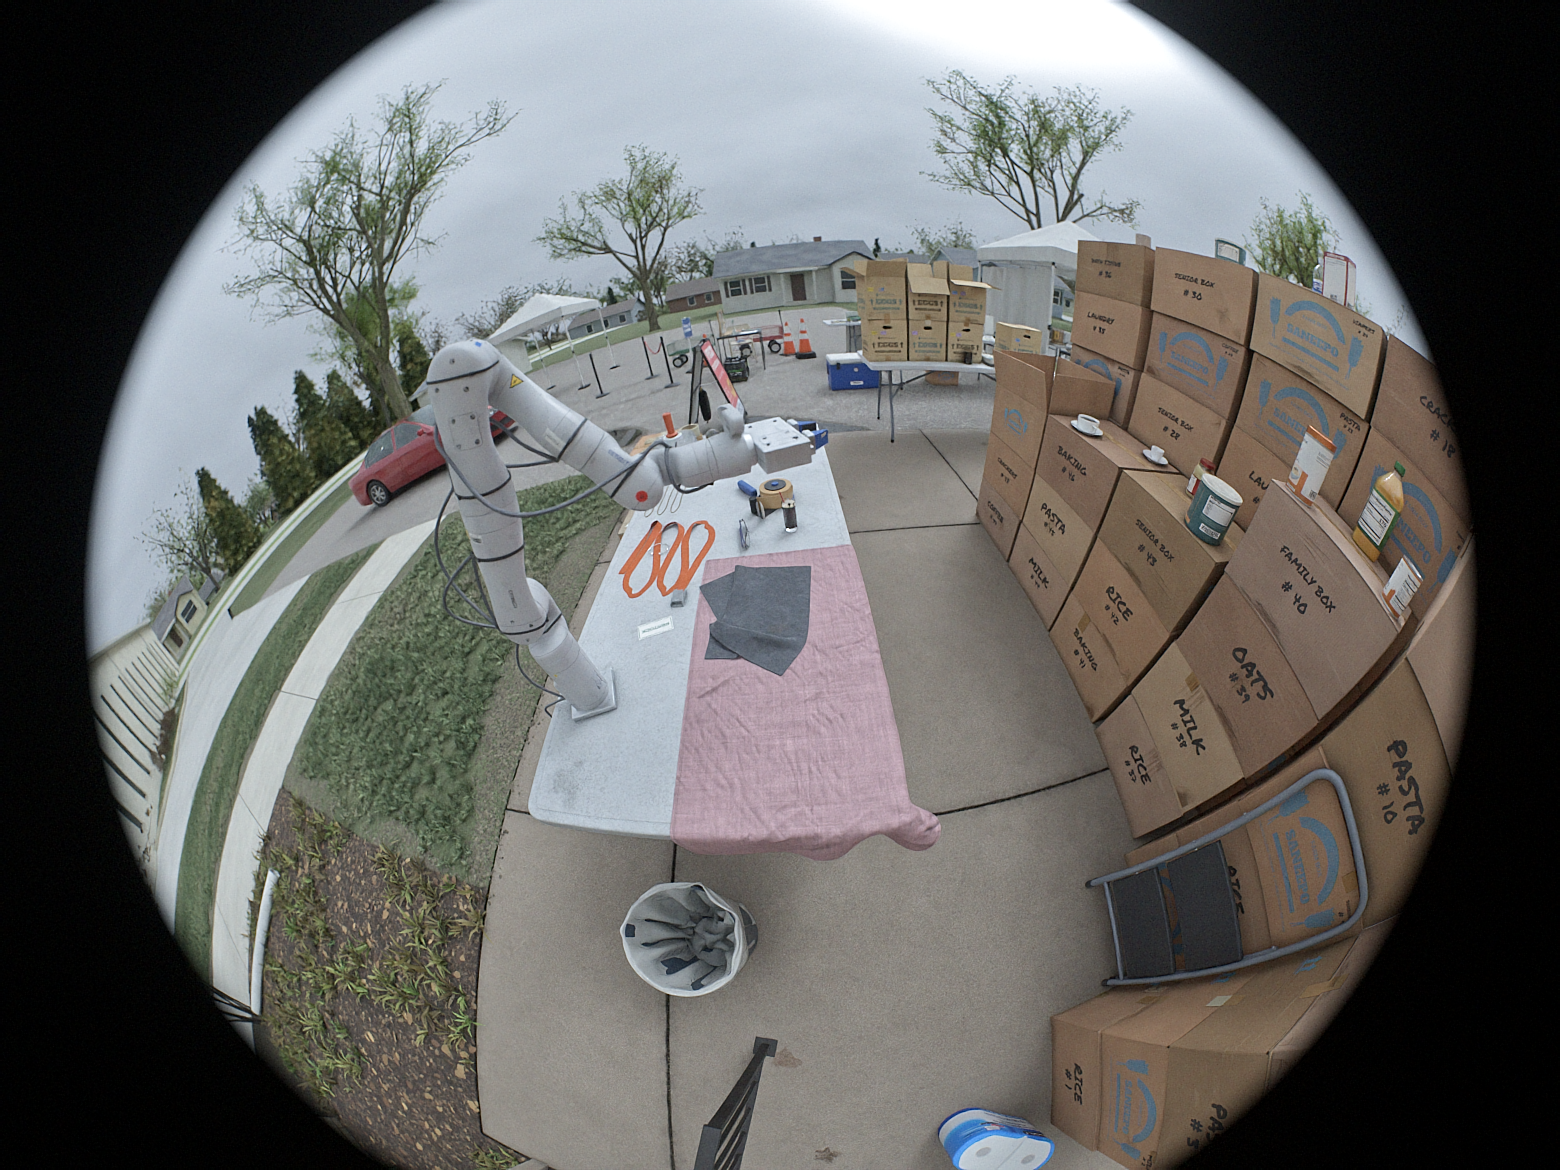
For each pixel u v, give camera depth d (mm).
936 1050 580
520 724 1622
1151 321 899
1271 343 349
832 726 723
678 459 545
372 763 1427
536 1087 421
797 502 1300
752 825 600
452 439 358
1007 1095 366
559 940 921
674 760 706
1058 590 1533
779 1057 635
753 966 884
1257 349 419
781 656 854
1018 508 1811
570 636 703
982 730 1379
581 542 2705
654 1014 748
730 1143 271
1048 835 1028
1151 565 924
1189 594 758
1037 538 1667
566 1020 684
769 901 1046
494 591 521
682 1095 512
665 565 1141
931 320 2533
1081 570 1362
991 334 4164
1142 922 553
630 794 659
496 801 1326
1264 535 453
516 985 751
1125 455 1073
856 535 2343
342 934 606
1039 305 3883
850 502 2615
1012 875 965
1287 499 359
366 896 833
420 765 1431
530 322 6711
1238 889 331
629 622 990
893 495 2629
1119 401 1255
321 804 1151
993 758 1288
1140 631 999
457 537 3281
